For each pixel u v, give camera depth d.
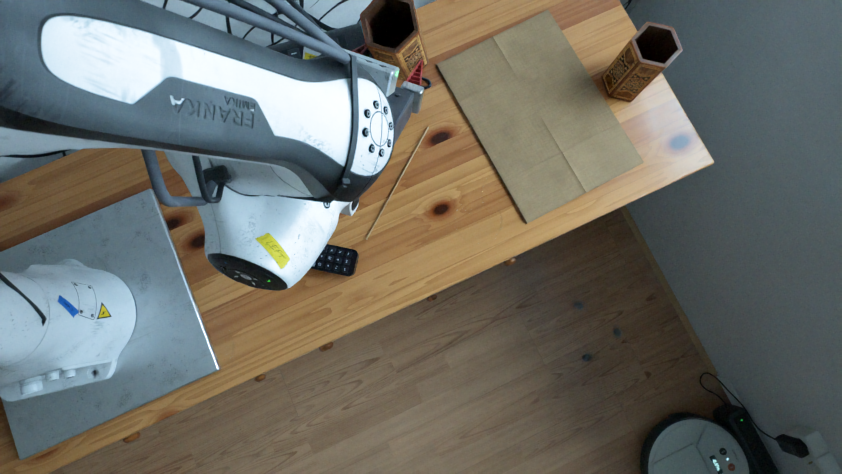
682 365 1.598
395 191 0.711
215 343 0.675
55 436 0.644
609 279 1.646
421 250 0.696
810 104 0.890
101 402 0.651
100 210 0.695
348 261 0.671
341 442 1.560
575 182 0.708
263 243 0.358
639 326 1.619
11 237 0.701
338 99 0.280
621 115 0.730
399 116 0.494
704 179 1.247
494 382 1.590
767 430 1.462
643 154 0.719
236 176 0.324
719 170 1.182
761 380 1.384
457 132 0.726
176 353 0.661
